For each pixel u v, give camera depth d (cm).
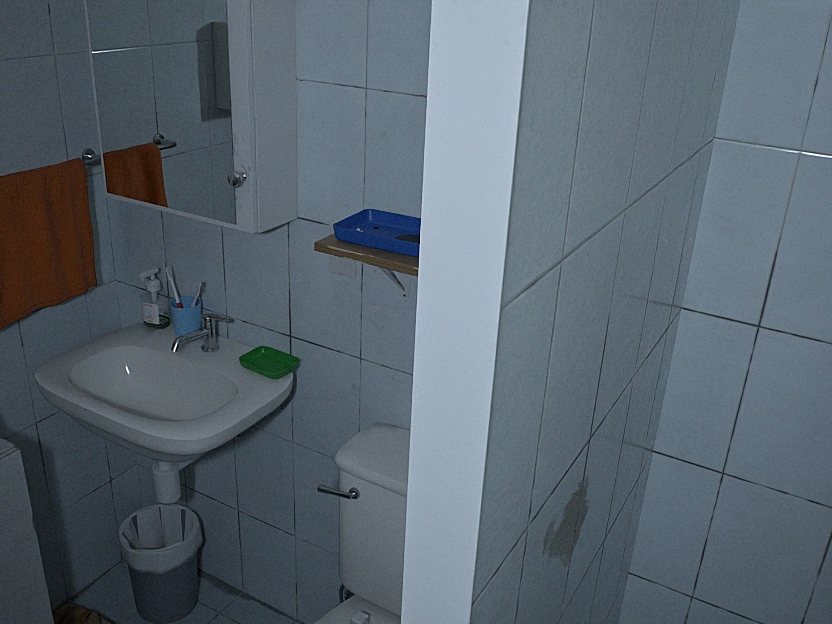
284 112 164.1
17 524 164.7
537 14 53.8
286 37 158.9
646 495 156.5
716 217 132.2
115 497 236.7
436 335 64.4
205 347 194.4
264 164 162.5
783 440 139.0
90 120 197.5
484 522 70.6
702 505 151.1
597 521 118.8
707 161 127.4
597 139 72.5
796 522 142.8
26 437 203.5
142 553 210.2
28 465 206.1
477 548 70.6
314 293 182.3
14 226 177.6
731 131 126.5
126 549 211.6
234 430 167.3
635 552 162.2
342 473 170.1
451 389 65.5
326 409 192.8
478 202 58.5
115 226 209.5
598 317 88.8
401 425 182.5
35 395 202.9
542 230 65.2
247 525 224.0
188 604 225.2
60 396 173.2
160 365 195.0
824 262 126.1
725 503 148.6
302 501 208.7
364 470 165.0
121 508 240.0
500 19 53.1
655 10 79.3
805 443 137.2
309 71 162.8
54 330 203.3
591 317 86.1
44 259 185.2
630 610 167.7
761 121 123.8
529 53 54.2
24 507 165.2
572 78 62.8
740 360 138.2
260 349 193.6
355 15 153.2
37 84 182.5
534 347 70.9
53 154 190.7
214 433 162.8
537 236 64.5
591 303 84.7
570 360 82.8
